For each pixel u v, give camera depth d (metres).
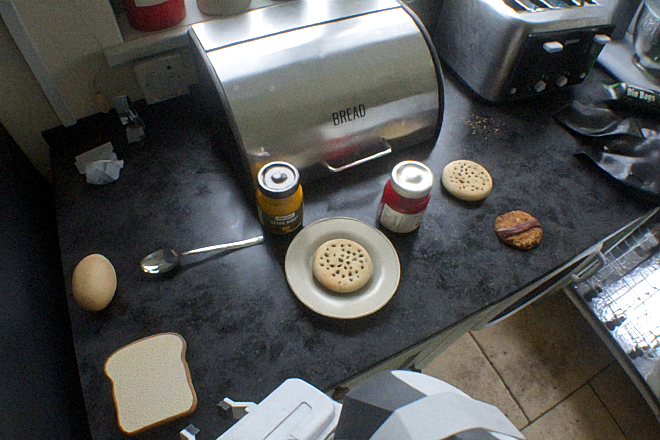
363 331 0.525
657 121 0.787
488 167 0.692
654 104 0.767
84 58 0.633
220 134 0.679
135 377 0.475
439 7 0.883
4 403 0.365
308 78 0.581
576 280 1.133
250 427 0.379
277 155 0.593
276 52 0.581
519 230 0.598
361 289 0.553
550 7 0.670
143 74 0.671
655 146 0.669
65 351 0.561
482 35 0.715
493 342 1.428
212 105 0.640
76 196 0.649
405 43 0.626
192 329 0.524
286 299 0.550
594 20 0.666
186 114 0.762
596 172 0.692
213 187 0.661
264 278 0.567
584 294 1.344
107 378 0.486
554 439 1.233
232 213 0.631
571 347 1.411
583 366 1.370
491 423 0.183
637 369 1.188
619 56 0.866
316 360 0.503
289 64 0.577
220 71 0.558
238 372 0.494
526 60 0.681
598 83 0.853
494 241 0.606
